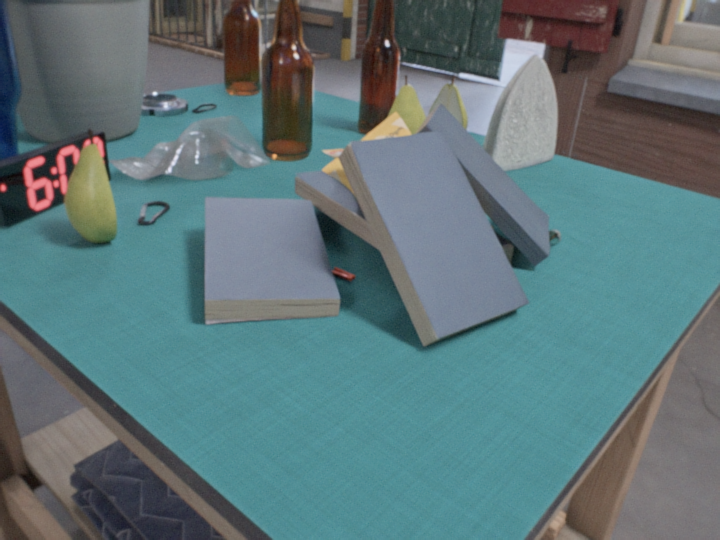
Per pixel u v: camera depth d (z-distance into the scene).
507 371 0.481
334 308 0.529
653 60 2.375
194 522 0.906
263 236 0.592
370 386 0.455
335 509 0.355
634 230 0.742
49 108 0.847
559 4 2.265
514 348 0.509
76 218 0.596
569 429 0.427
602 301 0.586
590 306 0.576
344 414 0.426
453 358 0.491
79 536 1.241
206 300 0.498
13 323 0.522
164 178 0.797
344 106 1.187
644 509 1.391
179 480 0.400
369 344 0.501
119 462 0.998
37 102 0.844
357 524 0.347
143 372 0.452
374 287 0.583
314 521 0.347
